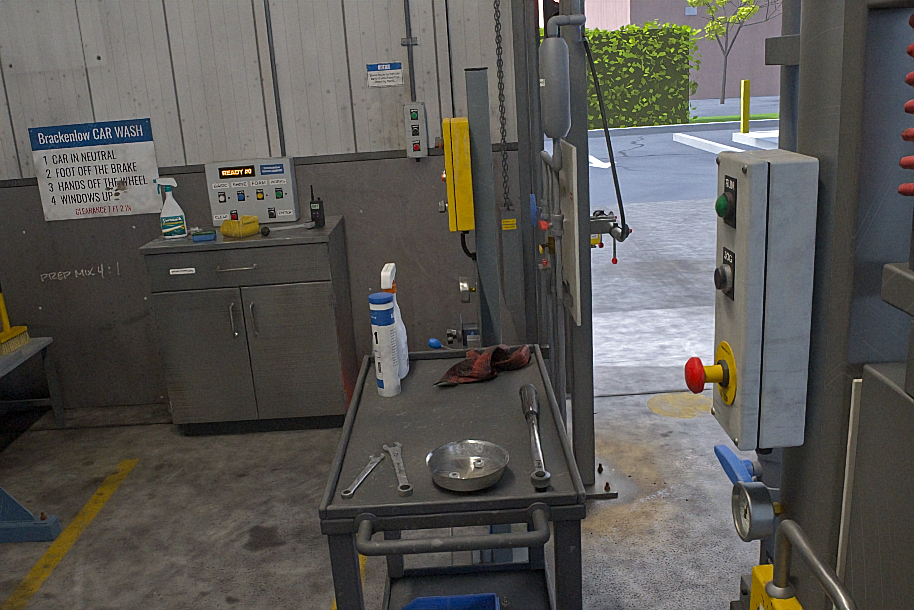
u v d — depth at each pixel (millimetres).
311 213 3667
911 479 465
